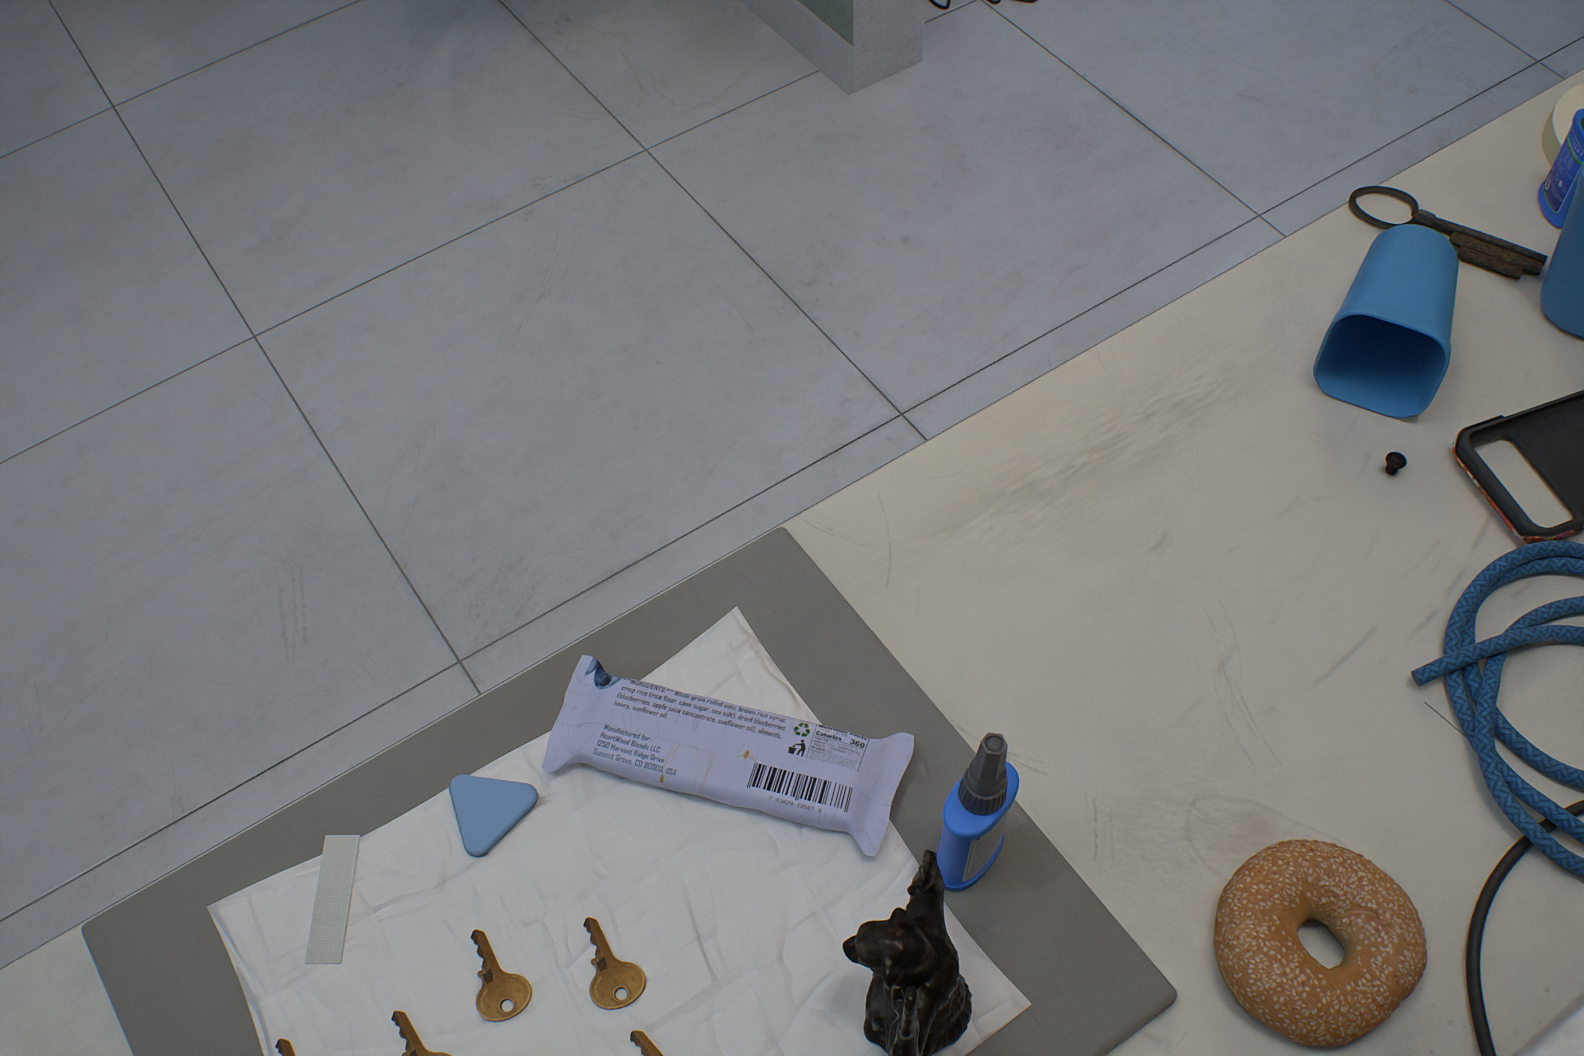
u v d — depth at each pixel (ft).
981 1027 1.939
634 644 2.298
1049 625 2.331
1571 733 2.182
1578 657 2.254
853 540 2.438
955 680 2.283
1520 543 2.378
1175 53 7.160
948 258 6.418
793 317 6.259
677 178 6.780
